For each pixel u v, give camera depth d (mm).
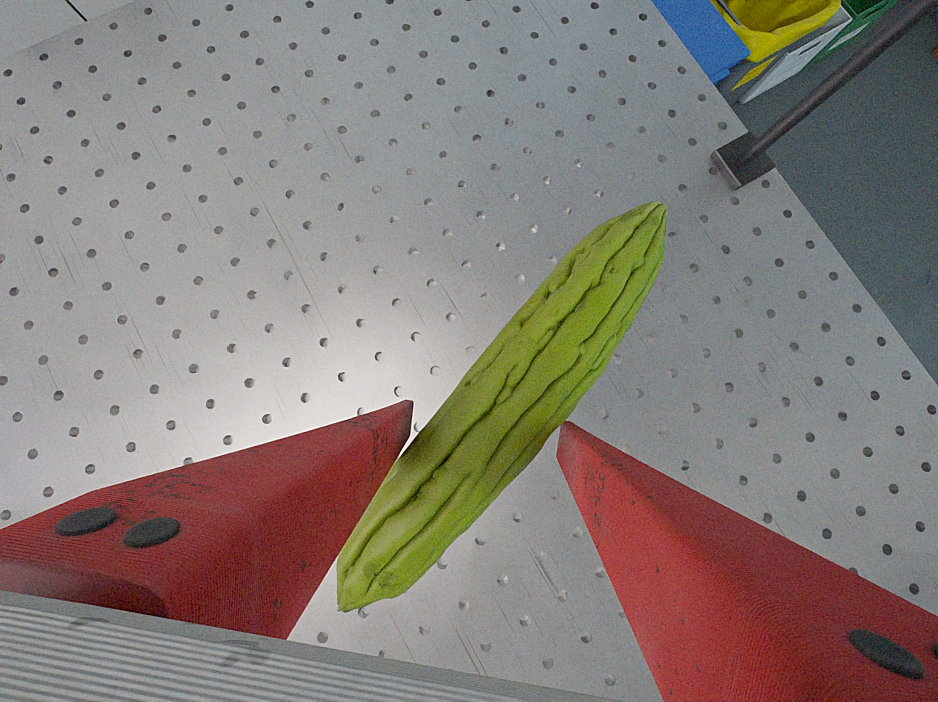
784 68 1386
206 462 56
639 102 501
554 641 406
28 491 420
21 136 481
